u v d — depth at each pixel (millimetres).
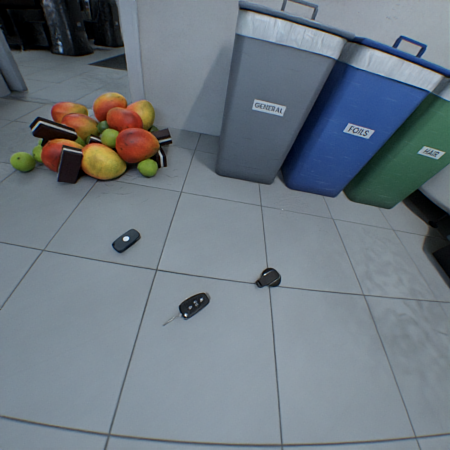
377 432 317
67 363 313
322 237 642
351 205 803
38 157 597
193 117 936
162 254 497
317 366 382
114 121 630
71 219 514
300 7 603
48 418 262
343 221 720
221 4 614
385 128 558
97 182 627
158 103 892
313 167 698
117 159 609
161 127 964
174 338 376
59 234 477
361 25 621
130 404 295
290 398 338
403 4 563
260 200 716
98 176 595
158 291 433
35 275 400
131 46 710
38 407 267
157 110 918
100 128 676
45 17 1487
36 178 590
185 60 752
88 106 1002
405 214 841
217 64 757
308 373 371
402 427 326
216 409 311
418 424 331
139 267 464
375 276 569
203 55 736
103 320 372
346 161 664
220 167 734
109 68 1575
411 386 377
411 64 425
